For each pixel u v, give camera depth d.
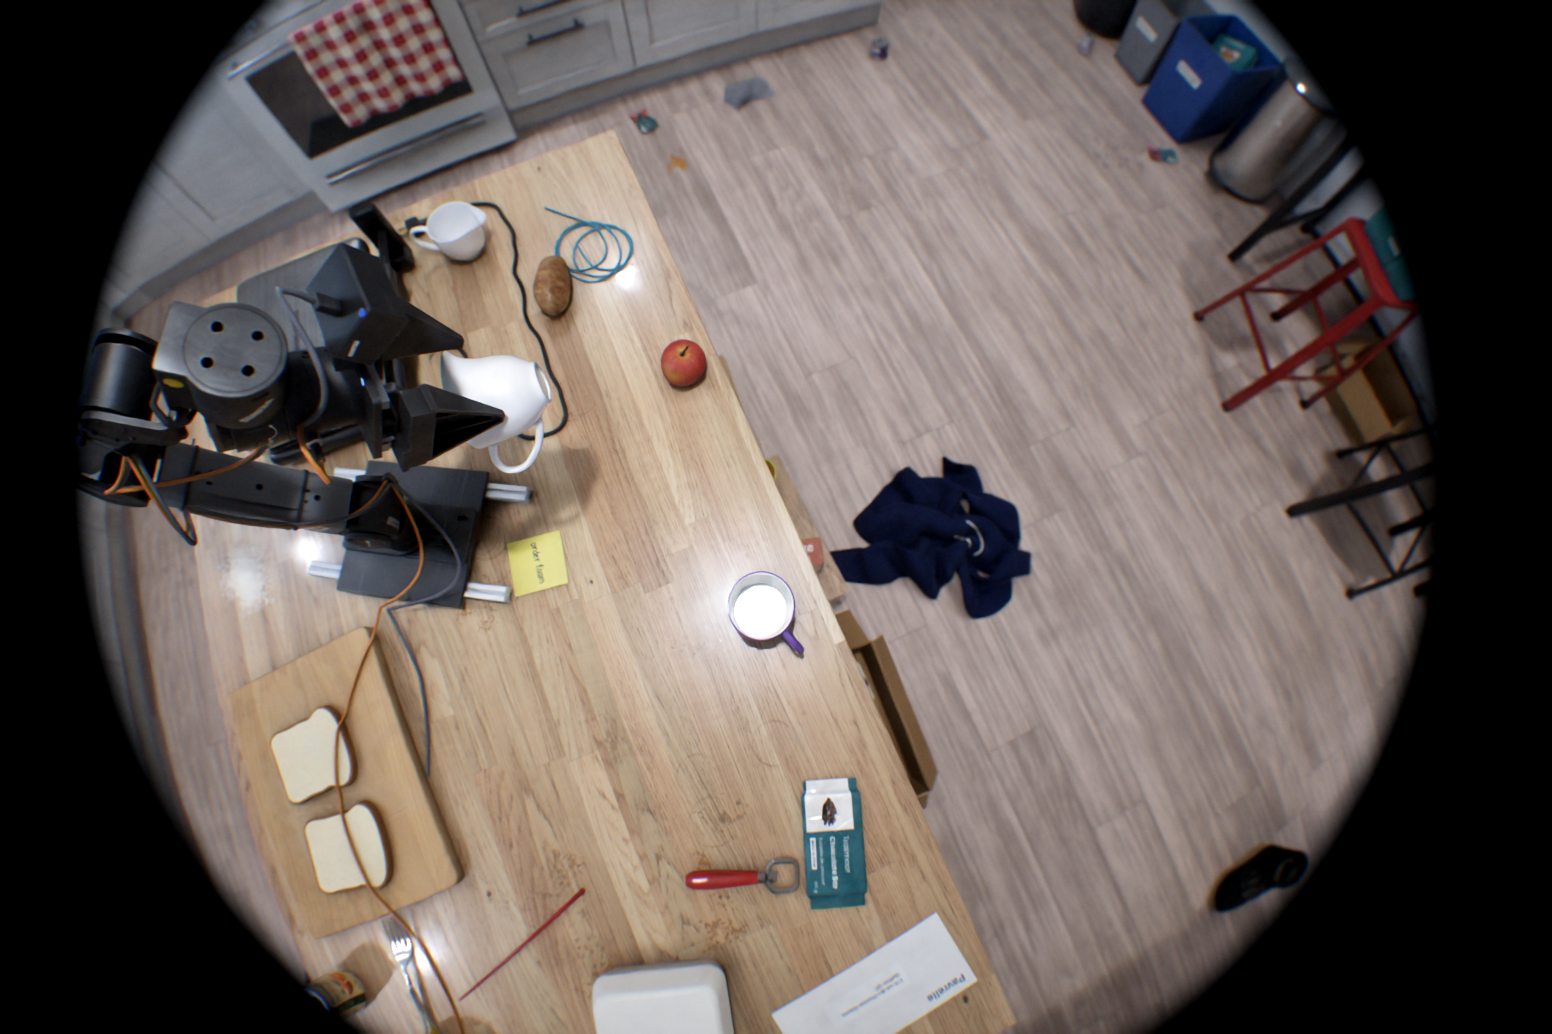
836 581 1.459
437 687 0.765
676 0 1.904
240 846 1.469
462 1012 0.645
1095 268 2.013
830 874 0.694
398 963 0.661
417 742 0.744
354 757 0.712
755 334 1.934
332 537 0.822
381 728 0.728
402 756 0.718
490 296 0.934
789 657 0.778
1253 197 2.082
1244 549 1.727
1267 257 2.045
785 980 0.665
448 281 0.943
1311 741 1.553
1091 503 1.771
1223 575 1.704
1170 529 1.747
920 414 1.853
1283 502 1.769
